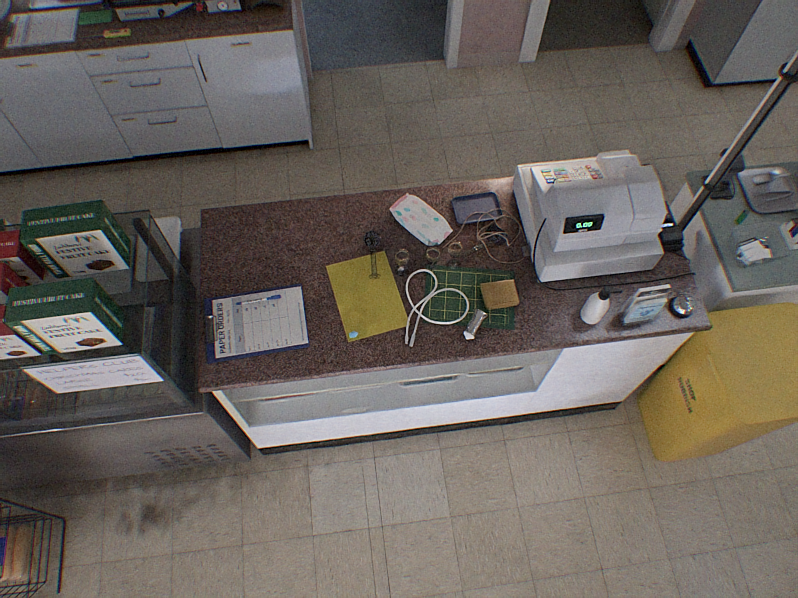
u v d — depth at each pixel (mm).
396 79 3875
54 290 1488
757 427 2264
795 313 2260
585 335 2051
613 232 1983
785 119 3772
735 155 1980
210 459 2652
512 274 2148
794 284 2251
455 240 2210
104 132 3252
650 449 2857
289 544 2659
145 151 3421
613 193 1953
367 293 2111
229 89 3114
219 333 2035
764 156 3639
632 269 2137
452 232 2225
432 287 2122
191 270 2305
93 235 1583
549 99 3815
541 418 2905
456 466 2815
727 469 2818
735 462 2833
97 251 1647
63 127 3180
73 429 2045
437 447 2853
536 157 3611
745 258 2263
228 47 2889
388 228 2230
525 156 3613
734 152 1979
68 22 2790
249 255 2174
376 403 2499
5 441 2101
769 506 2746
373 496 2753
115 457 2443
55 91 2970
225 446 2502
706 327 2072
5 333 1507
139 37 2754
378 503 2740
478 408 2631
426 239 2167
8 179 3506
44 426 2036
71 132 3219
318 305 2090
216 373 1979
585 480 2792
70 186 3487
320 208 2265
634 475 2804
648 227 1989
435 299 2101
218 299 2090
